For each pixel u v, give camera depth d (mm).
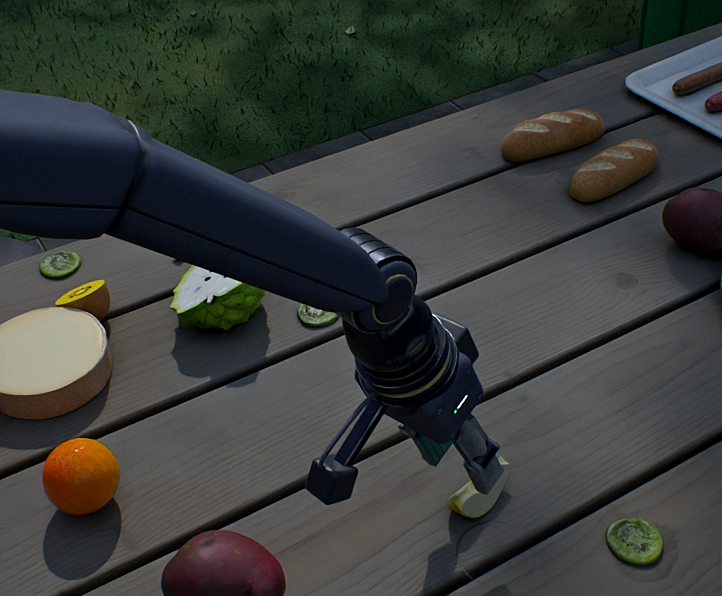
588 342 966
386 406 651
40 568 781
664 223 1058
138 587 766
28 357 917
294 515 814
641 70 1354
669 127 1266
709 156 1212
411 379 632
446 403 651
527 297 1018
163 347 973
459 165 1210
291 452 866
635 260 1060
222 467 855
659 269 1048
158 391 927
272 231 486
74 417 904
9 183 378
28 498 835
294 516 814
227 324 961
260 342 975
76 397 903
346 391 922
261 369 960
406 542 792
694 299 1025
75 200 401
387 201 1155
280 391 924
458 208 1141
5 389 886
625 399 905
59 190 394
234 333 986
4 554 792
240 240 475
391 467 851
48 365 908
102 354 919
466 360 657
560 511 811
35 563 785
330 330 987
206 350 968
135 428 892
